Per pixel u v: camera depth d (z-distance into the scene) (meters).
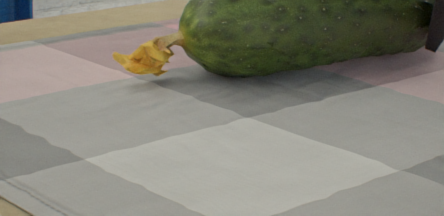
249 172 0.319
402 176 0.319
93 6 3.501
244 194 0.300
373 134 0.359
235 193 0.301
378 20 0.432
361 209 0.292
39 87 0.404
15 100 0.386
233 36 0.402
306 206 0.293
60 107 0.379
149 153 0.333
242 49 0.404
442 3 0.426
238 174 0.317
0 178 0.306
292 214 0.287
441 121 0.376
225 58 0.406
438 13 0.431
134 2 3.615
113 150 0.334
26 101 0.385
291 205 0.294
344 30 0.423
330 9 0.418
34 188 0.299
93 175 0.311
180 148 0.339
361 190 0.306
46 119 0.364
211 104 0.389
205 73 0.433
